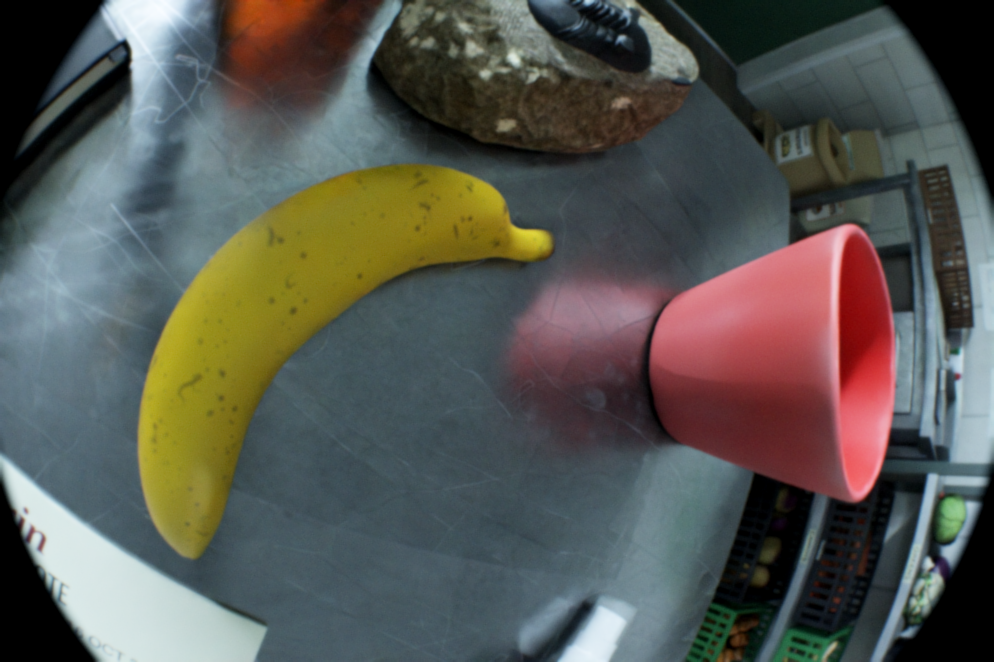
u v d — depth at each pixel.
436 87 0.139
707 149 0.238
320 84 0.136
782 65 1.625
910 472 0.833
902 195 1.468
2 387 0.077
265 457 0.124
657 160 0.213
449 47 0.128
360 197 0.104
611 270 0.191
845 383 0.176
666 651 0.205
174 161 0.112
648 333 0.200
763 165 0.274
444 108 0.146
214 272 0.088
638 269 0.199
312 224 0.097
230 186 0.122
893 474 1.190
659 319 0.200
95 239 0.098
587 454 0.180
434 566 0.147
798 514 1.458
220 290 0.087
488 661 0.154
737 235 0.244
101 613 0.084
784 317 0.128
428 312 0.152
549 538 0.170
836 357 0.107
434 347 0.152
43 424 0.086
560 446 0.174
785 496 1.445
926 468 0.787
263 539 0.121
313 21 0.134
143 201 0.107
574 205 0.184
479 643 0.152
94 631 0.081
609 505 0.185
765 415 0.134
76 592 0.081
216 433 0.090
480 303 0.161
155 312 0.109
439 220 0.119
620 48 0.135
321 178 0.136
